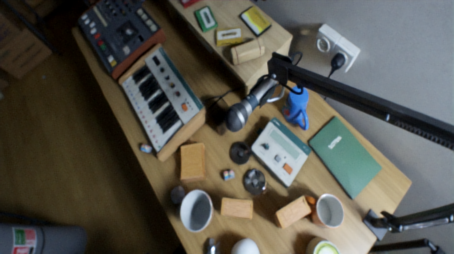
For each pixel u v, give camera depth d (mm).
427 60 459
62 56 2106
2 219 1530
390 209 637
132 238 1384
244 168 735
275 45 715
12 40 1844
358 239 618
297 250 625
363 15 521
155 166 774
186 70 925
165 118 779
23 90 1993
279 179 682
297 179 701
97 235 1415
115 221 1437
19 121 1857
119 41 945
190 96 796
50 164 1659
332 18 600
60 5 2431
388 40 505
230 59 714
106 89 936
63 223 1471
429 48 443
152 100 829
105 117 1769
